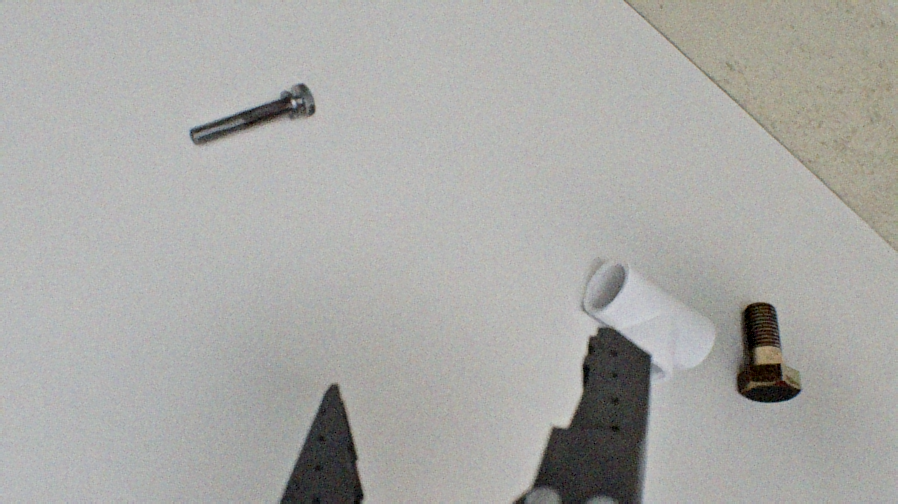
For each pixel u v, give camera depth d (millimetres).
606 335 173
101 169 246
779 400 388
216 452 239
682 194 420
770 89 465
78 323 228
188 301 249
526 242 342
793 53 436
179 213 256
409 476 274
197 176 264
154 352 238
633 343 168
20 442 210
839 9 401
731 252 430
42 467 211
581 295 352
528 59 382
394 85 327
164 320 243
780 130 491
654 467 344
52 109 243
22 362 216
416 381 288
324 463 141
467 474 288
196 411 239
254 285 263
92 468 218
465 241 323
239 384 250
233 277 260
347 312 281
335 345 274
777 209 472
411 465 276
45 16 251
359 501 131
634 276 329
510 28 382
